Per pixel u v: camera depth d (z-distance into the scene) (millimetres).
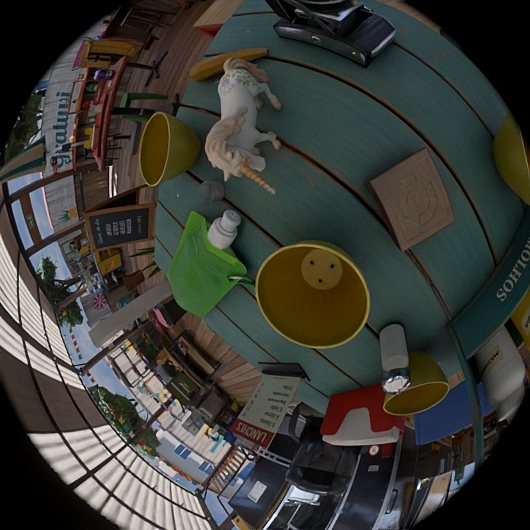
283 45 78
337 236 161
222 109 90
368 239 145
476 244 70
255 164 93
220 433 2645
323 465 591
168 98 898
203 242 220
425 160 68
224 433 2735
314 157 138
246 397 2754
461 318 92
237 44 90
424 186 77
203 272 239
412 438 596
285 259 163
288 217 179
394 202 97
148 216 1326
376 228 136
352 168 125
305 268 189
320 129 122
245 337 319
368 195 128
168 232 310
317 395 299
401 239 104
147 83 865
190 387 1916
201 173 209
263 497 751
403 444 547
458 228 83
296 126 130
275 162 158
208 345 2356
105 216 945
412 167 77
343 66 73
